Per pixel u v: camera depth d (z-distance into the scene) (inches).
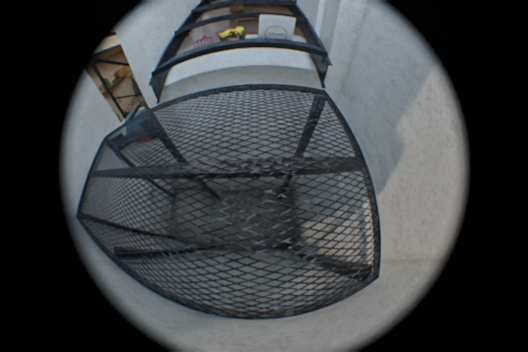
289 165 10.39
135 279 3.53
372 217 8.14
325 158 11.19
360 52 9.69
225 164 10.63
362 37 7.04
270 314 4.53
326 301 4.81
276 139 34.90
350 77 15.53
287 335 2.36
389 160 11.13
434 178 3.39
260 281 14.85
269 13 10.35
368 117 14.39
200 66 16.07
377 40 4.96
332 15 6.38
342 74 16.69
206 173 10.27
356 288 4.88
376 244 6.89
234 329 2.99
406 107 6.20
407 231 6.01
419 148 5.49
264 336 2.42
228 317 4.05
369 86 11.78
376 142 13.60
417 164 5.98
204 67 16.15
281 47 11.81
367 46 7.45
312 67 17.15
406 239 5.71
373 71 9.39
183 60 10.99
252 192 68.77
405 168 8.07
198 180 41.65
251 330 3.07
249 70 17.57
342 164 10.97
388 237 9.15
